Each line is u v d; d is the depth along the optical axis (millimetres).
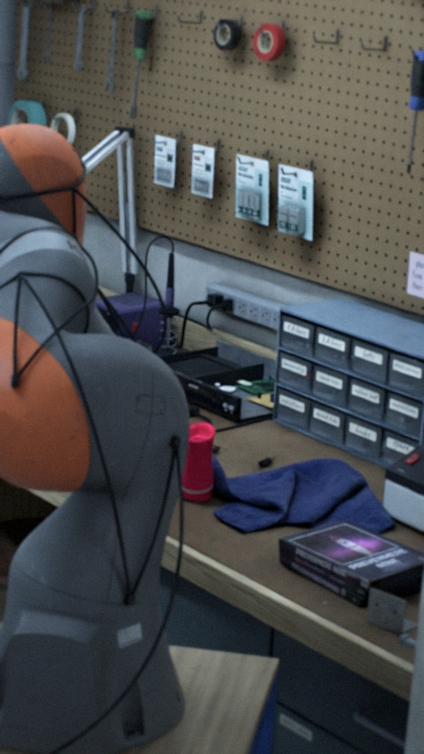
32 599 1814
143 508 1806
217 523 2563
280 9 3119
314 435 2981
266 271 3303
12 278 1877
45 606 1805
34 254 1904
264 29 3099
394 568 2312
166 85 3434
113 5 3541
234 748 1837
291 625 2278
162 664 1871
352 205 3043
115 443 1751
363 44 2956
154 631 1859
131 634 1825
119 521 1806
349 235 3062
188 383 3132
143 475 1790
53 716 1781
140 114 3520
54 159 2055
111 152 3624
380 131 2956
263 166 3164
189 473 2636
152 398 1770
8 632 1853
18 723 1792
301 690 2353
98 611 1801
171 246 3540
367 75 2961
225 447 2911
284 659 2374
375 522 2567
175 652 2068
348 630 2210
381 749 2232
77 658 1755
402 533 2554
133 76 3520
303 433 3001
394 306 3029
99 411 1737
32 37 3811
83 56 3657
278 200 3206
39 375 1742
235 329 3408
